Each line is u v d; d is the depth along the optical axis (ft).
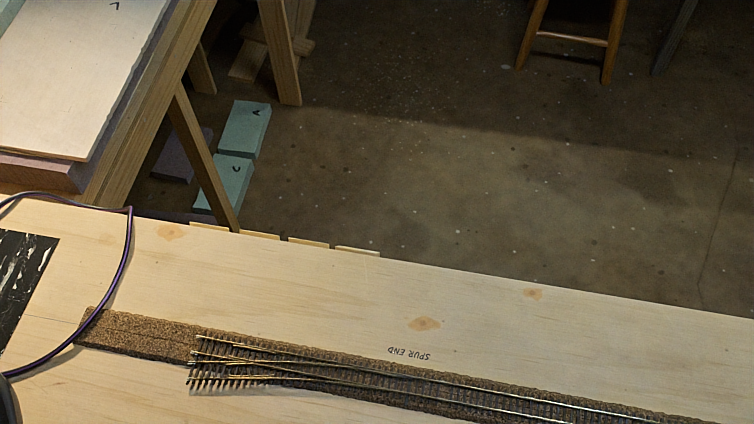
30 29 3.978
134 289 2.491
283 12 6.248
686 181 6.744
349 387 2.257
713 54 7.601
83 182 3.645
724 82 7.387
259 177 6.916
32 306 2.467
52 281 2.517
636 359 2.302
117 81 3.748
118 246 2.586
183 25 4.366
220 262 2.538
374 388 2.246
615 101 7.294
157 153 7.110
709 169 6.810
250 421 2.231
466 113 7.268
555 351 2.324
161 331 2.386
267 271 2.513
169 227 2.623
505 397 2.225
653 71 7.400
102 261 2.555
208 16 4.725
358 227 6.580
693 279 6.197
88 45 3.897
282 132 7.207
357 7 8.152
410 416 2.225
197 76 7.294
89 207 2.867
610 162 6.888
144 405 2.269
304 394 2.272
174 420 2.240
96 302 2.468
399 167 6.931
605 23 7.897
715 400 2.223
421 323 2.390
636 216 6.555
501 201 6.686
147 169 7.008
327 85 7.528
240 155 7.007
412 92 7.441
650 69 7.496
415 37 7.868
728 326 2.352
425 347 2.345
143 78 4.085
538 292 2.439
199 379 2.284
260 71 7.664
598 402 2.219
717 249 6.347
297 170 6.948
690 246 6.371
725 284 6.162
